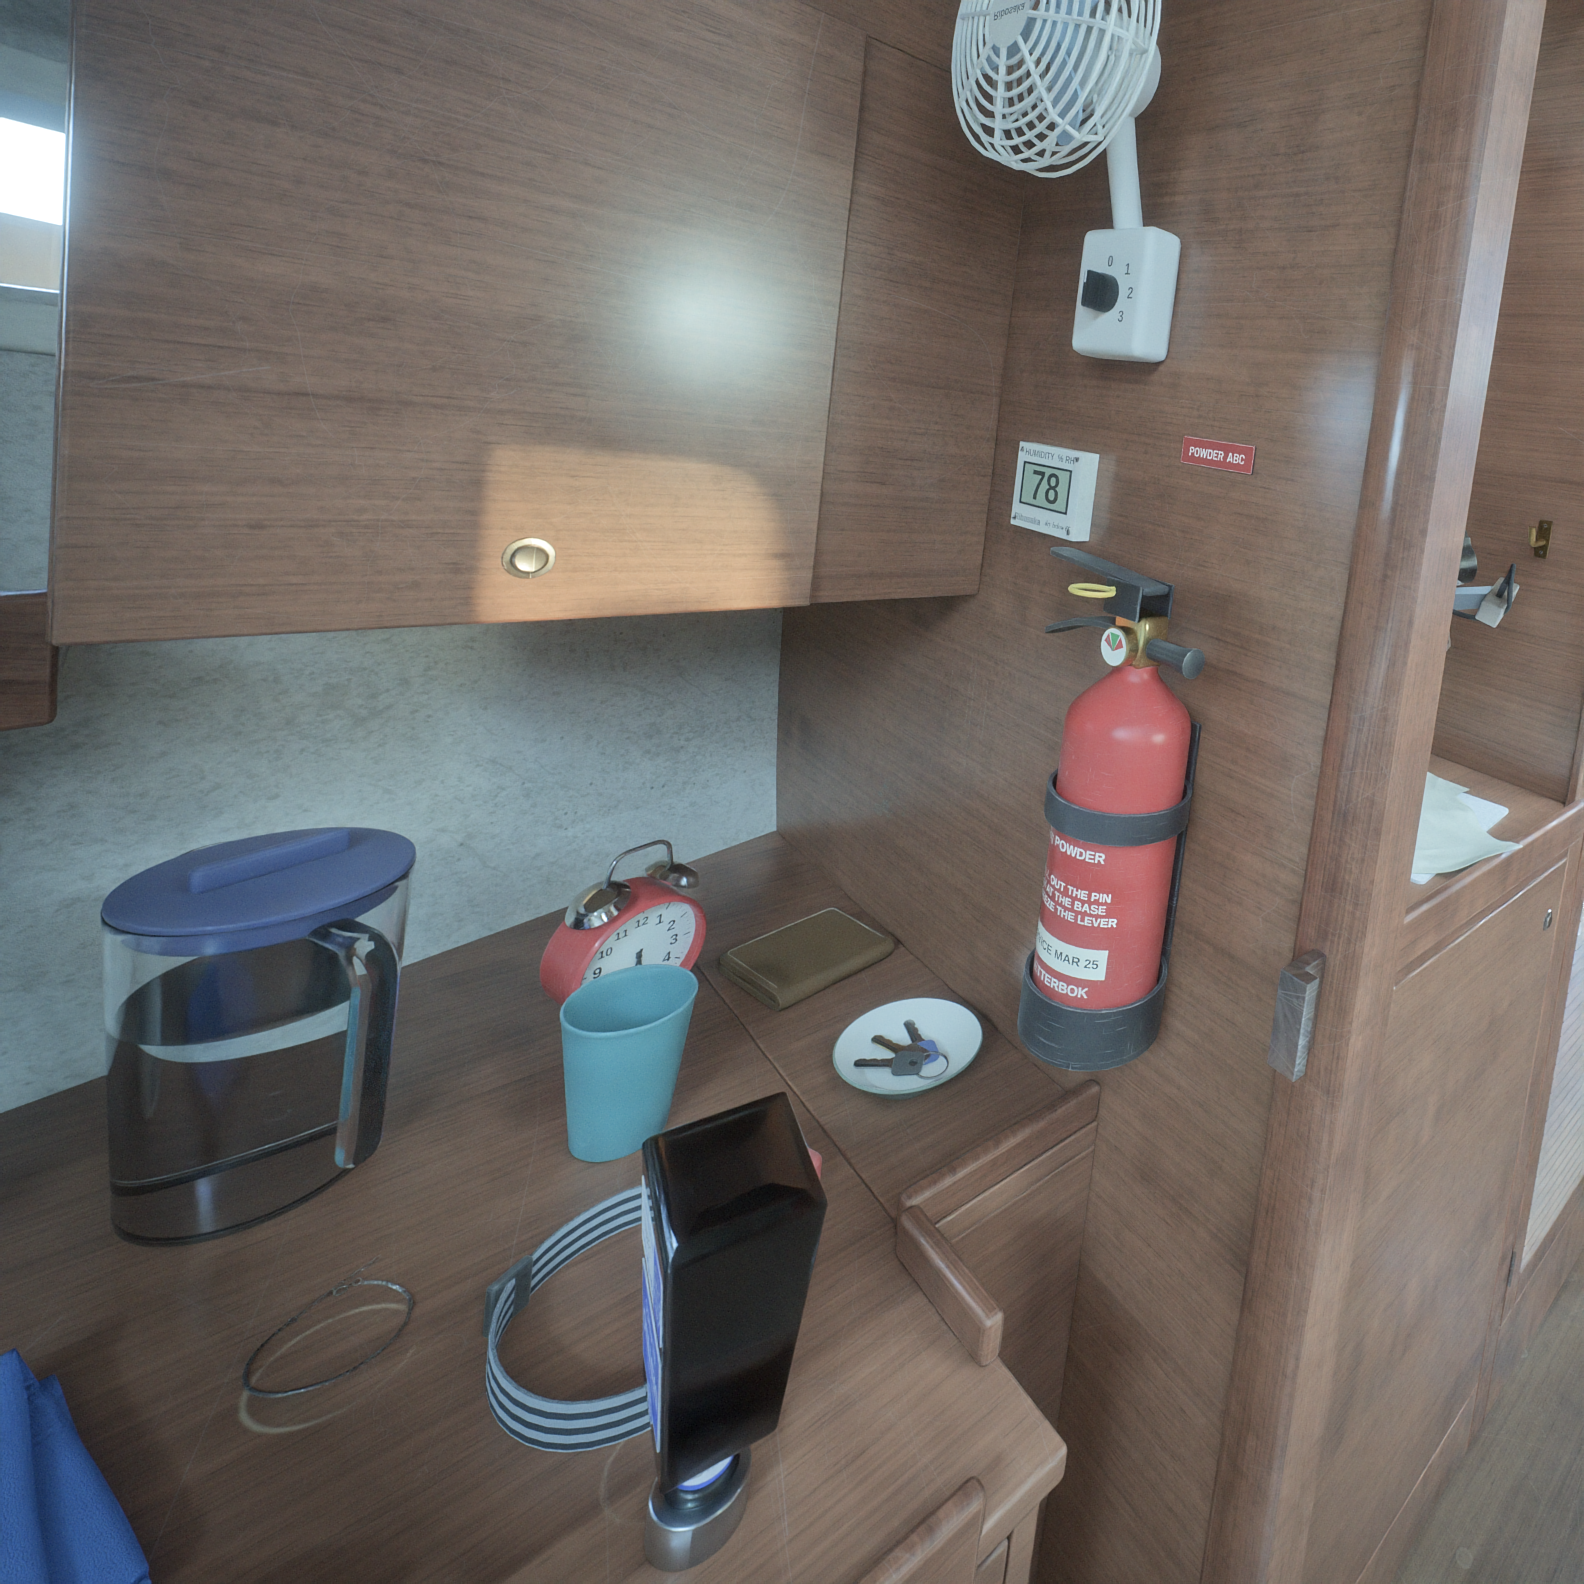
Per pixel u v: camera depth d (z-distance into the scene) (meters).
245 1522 0.394
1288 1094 0.558
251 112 0.434
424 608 0.508
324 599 0.477
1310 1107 0.547
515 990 0.735
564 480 0.549
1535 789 1.184
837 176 0.643
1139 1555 0.642
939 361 0.742
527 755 0.830
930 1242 0.536
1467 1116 1.003
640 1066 0.589
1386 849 0.534
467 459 0.513
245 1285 0.488
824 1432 0.457
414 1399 0.447
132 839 0.620
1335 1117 0.539
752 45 0.590
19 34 0.590
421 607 0.507
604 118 0.537
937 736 0.841
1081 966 0.569
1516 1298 1.270
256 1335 0.466
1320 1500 0.857
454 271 0.497
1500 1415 1.252
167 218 0.419
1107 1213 0.675
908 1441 0.458
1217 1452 0.600
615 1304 0.505
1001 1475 0.449
